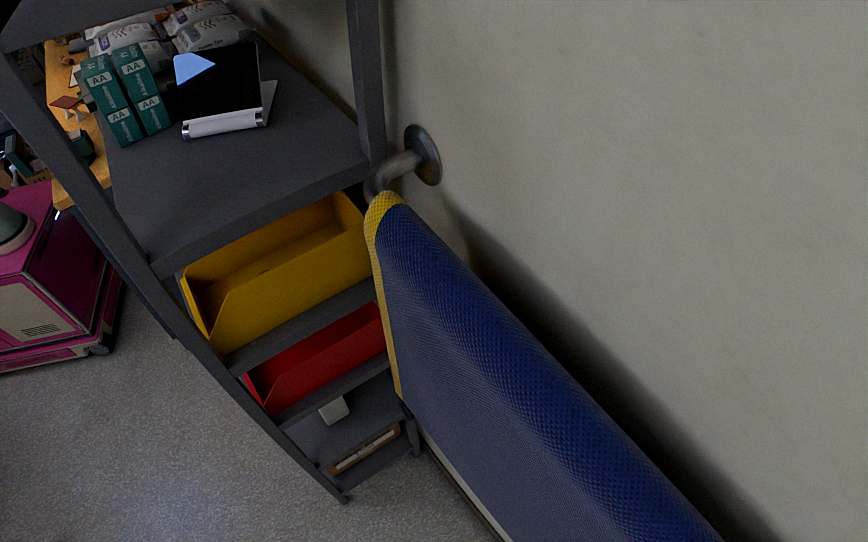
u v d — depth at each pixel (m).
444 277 0.405
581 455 0.335
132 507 1.344
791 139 0.195
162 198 0.476
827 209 0.196
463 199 0.503
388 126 0.562
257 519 1.399
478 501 1.340
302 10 0.598
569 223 0.379
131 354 1.692
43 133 0.267
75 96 1.303
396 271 0.453
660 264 0.318
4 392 1.510
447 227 0.571
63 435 1.448
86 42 0.746
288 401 0.842
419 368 0.564
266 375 0.884
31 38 0.227
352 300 0.713
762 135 0.207
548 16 0.278
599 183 0.328
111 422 1.511
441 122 0.458
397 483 1.531
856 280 0.198
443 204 0.548
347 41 0.533
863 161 0.169
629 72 0.255
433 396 0.576
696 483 0.403
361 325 0.971
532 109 0.343
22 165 0.939
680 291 0.314
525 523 0.559
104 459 1.424
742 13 0.179
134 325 1.773
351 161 0.527
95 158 1.095
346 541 1.397
